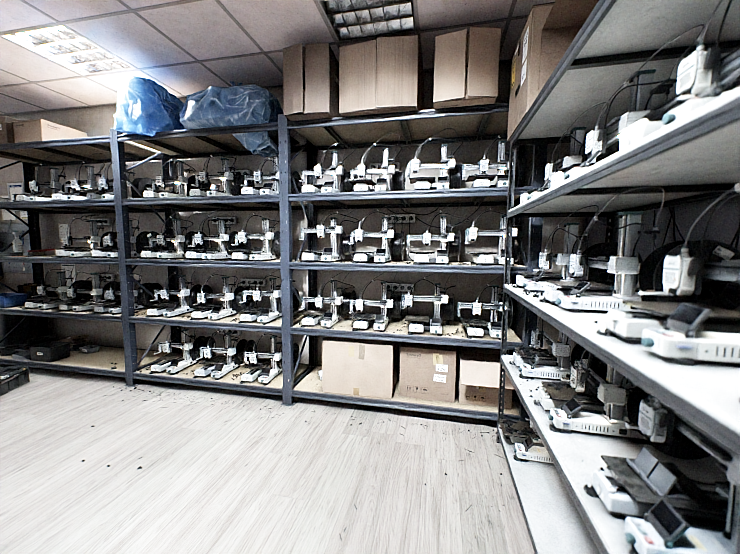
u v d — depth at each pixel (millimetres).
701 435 787
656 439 880
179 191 3032
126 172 2984
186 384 2924
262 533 1511
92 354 3560
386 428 2379
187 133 2706
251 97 2507
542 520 1461
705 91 676
